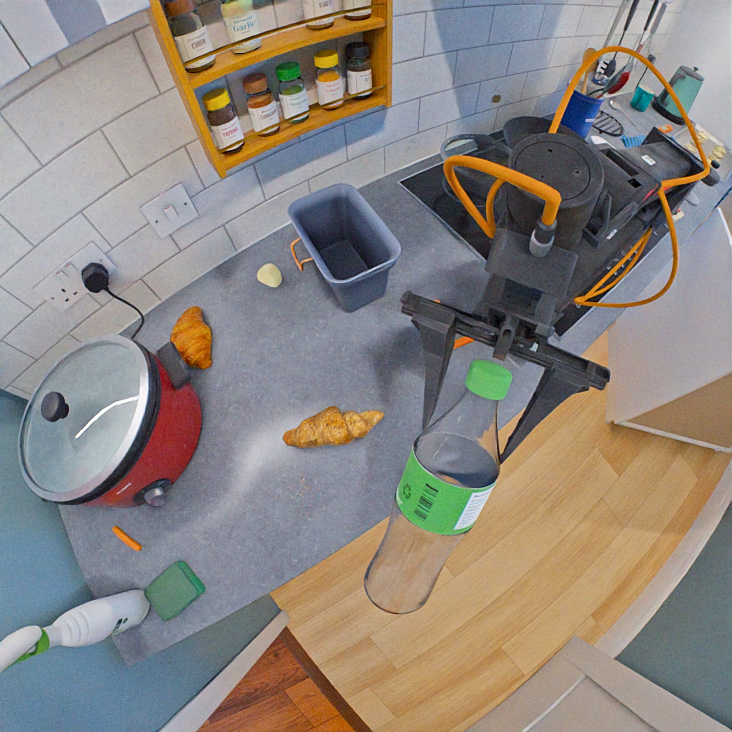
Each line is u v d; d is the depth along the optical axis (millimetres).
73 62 267
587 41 738
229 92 442
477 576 1238
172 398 478
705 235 930
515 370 617
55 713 256
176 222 567
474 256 716
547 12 590
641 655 845
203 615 459
